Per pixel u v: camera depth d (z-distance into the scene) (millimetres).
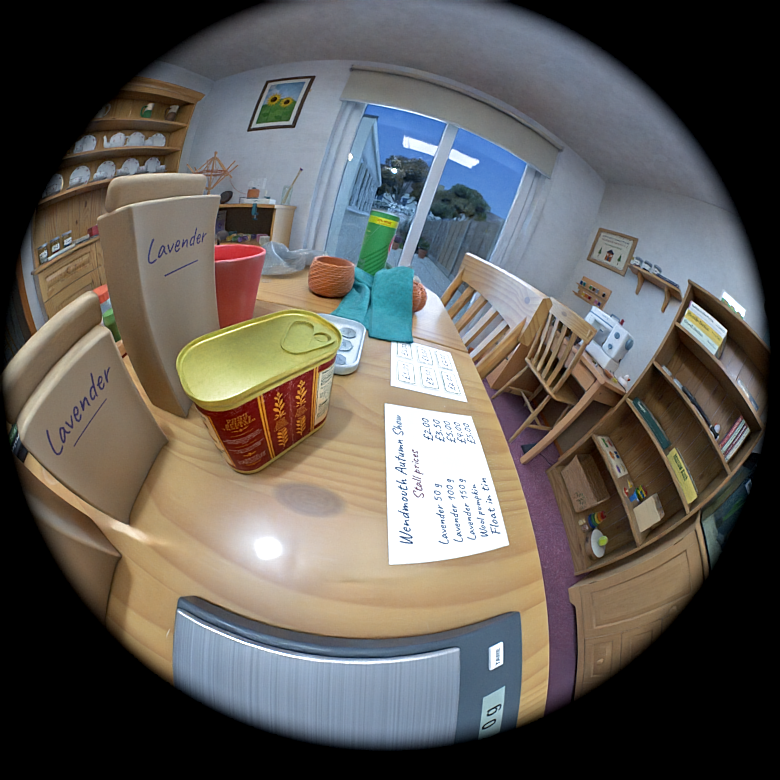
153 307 79
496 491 165
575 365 883
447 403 246
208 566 62
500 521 140
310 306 339
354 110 867
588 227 1131
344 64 470
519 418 1503
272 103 645
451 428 216
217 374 87
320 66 457
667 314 530
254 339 116
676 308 451
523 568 104
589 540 588
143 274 62
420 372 276
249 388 85
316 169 1093
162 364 96
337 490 138
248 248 238
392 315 382
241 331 117
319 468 147
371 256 436
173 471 96
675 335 418
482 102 655
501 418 1444
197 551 66
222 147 815
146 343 81
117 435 55
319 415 159
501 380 1666
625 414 766
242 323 120
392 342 318
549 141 730
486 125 791
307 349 120
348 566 96
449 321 464
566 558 608
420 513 137
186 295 108
